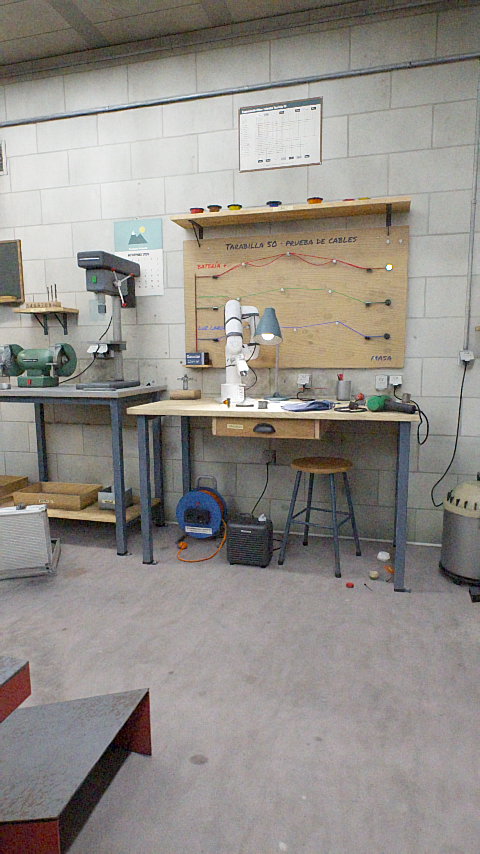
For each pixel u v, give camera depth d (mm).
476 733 1425
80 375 3217
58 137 3026
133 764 1326
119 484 2639
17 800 1046
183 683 1650
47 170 3075
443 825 1149
